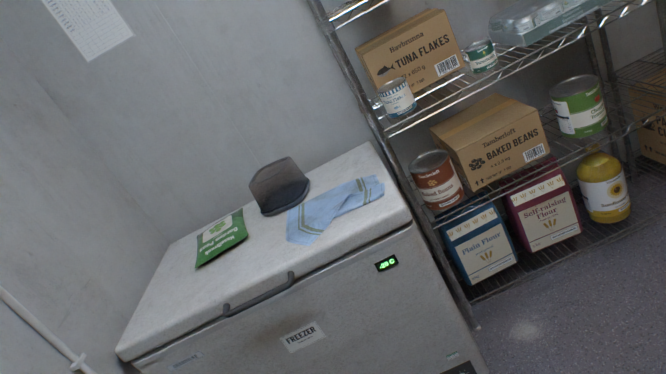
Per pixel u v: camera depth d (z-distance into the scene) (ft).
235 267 4.445
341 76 5.671
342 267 4.072
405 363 4.657
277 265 4.057
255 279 4.048
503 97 5.464
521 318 5.571
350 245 3.971
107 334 4.429
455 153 4.907
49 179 4.716
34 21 5.055
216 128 5.780
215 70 5.481
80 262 4.557
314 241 4.105
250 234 4.976
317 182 5.337
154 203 6.121
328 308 4.254
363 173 4.896
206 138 5.821
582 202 6.813
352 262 4.060
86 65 5.304
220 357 4.364
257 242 4.701
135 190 6.015
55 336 3.777
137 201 6.083
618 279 5.374
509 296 5.959
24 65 5.233
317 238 4.127
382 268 4.111
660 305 4.848
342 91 5.752
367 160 5.162
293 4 5.264
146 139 5.744
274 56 5.485
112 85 5.428
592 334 4.942
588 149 5.220
